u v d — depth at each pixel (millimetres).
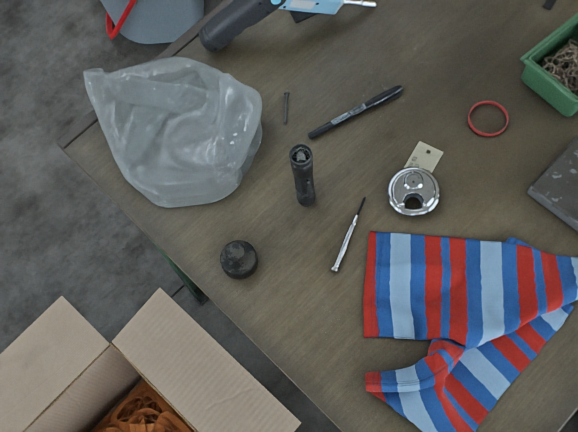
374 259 839
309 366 801
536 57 897
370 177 888
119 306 1694
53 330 1356
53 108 1942
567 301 787
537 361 780
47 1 2098
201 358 1299
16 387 1323
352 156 902
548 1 967
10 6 2104
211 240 874
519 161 878
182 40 1001
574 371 772
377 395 776
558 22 955
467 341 769
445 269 820
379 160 896
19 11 2093
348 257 848
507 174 872
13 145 1906
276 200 888
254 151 918
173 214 893
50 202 1825
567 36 920
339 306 825
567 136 885
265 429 1241
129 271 1728
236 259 812
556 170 845
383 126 916
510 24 960
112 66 1980
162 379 1305
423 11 982
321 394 787
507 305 792
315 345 810
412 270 824
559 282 797
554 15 960
